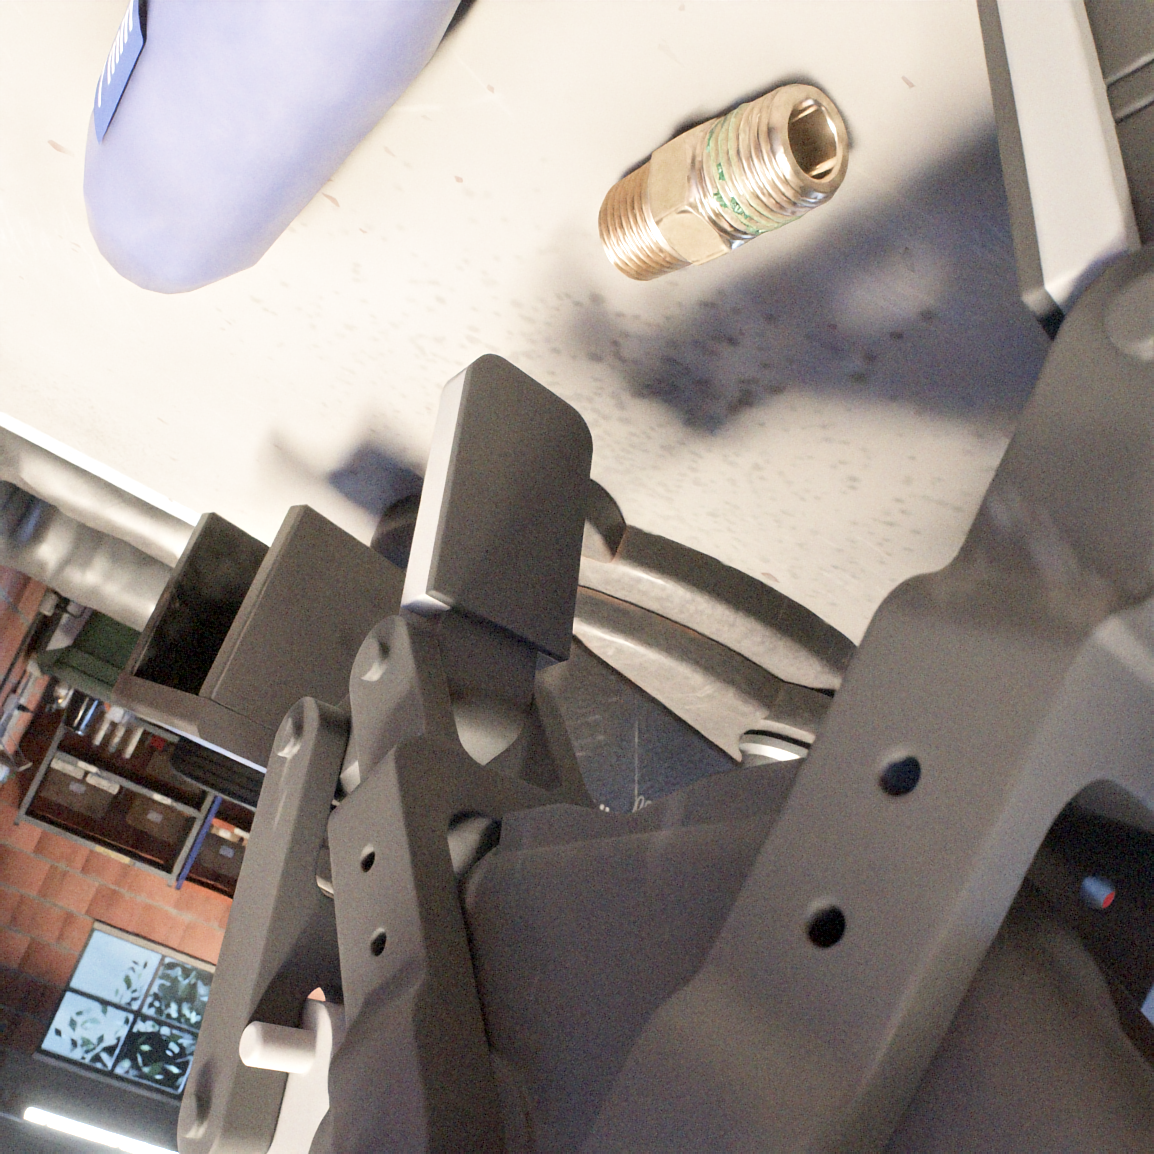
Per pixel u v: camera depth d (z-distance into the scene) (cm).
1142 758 5.1
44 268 22.1
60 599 453.3
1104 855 6.5
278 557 20.0
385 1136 7.0
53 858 620.0
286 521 20.3
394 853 8.6
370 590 21.5
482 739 11.7
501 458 12.0
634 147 11.6
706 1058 5.1
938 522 16.8
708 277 13.4
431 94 12.1
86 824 627.2
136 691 22.5
